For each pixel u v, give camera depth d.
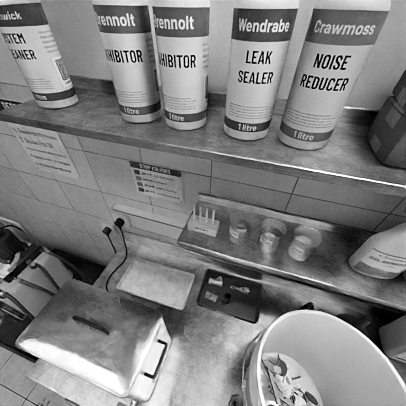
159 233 0.934
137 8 0.322
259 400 0.436
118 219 0.918
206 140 0.383
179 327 0.834
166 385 0.709
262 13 0.263
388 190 0.303
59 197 1.077
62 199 1.081
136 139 0.387
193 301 0.906
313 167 0.324
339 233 0.642
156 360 0.646
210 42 0.440
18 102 0.715
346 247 0.606
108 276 0.984
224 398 0.688
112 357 0.519
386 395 0.465
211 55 0.455
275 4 0.258
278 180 0.601
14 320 1.147
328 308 0.891
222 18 0.409
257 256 0.582
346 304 0.873
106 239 1.236
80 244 1.419
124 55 0.351
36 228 1.496
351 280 0.534
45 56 0.426
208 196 0.714
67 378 0.721
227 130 0.391
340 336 0.542
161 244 1.031
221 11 0.403
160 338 0.631
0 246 1.074
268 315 0.869
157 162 0.703
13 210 1.405
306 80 0.301
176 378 0.722
